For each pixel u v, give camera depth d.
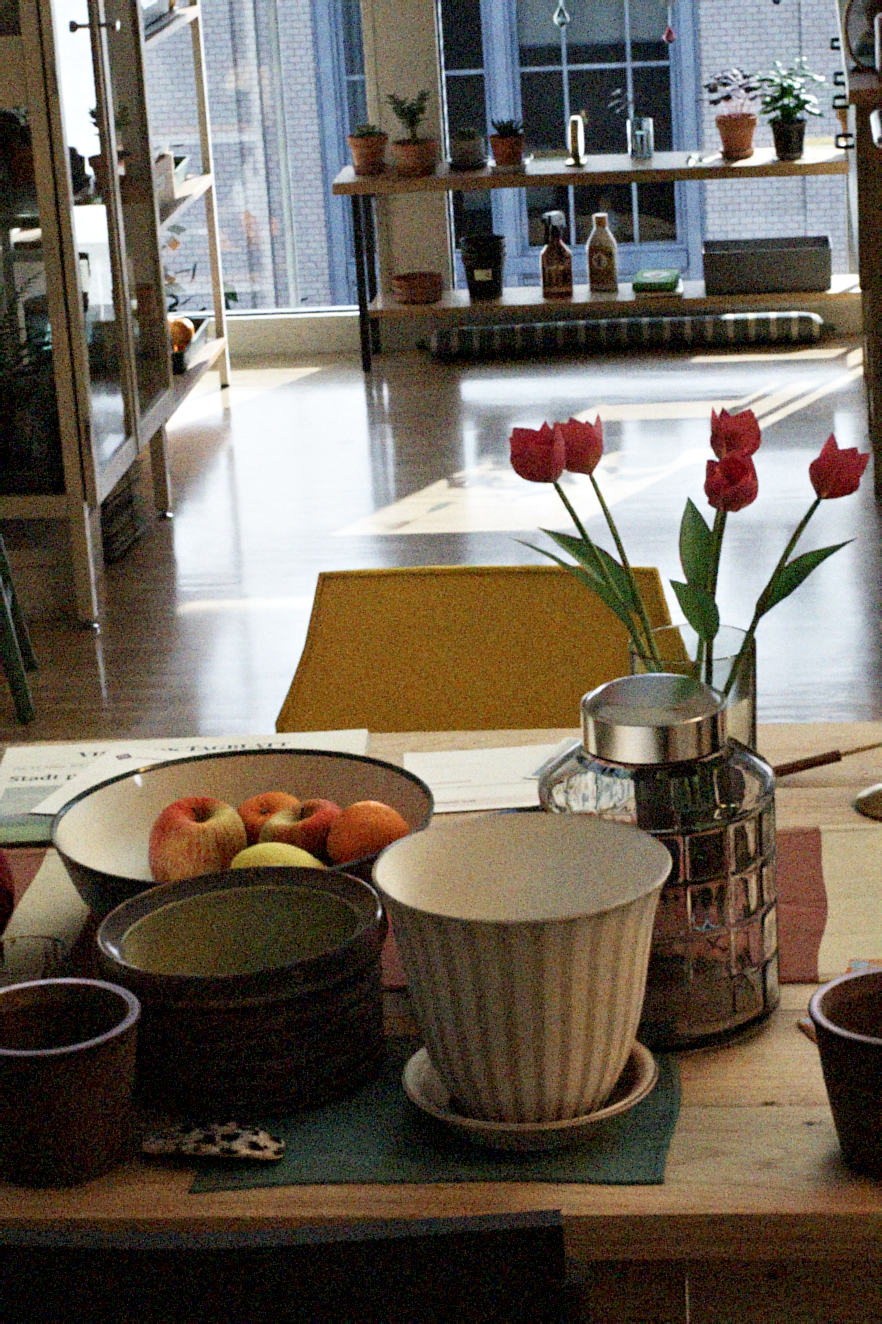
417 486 6.544
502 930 1.963
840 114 7.346
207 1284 1.667
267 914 2.251
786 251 7.415
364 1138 2.078
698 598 2.275
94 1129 2.028
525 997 1.989
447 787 2.692
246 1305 1.670
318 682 3.125
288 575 5.986
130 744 2.834
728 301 7.443
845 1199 1.961
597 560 2.323
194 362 7.226
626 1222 1.962
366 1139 2.077
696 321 7.603
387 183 7.417
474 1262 1.666
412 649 3.122
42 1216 2.003
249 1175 2.038
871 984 2.034
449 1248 1.663
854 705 5.095
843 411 6.931
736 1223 1.955
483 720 3.128
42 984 2.096
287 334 7.800
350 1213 1.983
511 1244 1.664
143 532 6.335
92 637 5.688
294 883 2.238
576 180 7.371
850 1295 2.026
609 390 7.246
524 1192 1.996
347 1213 1.983
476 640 3.116
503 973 1.982
